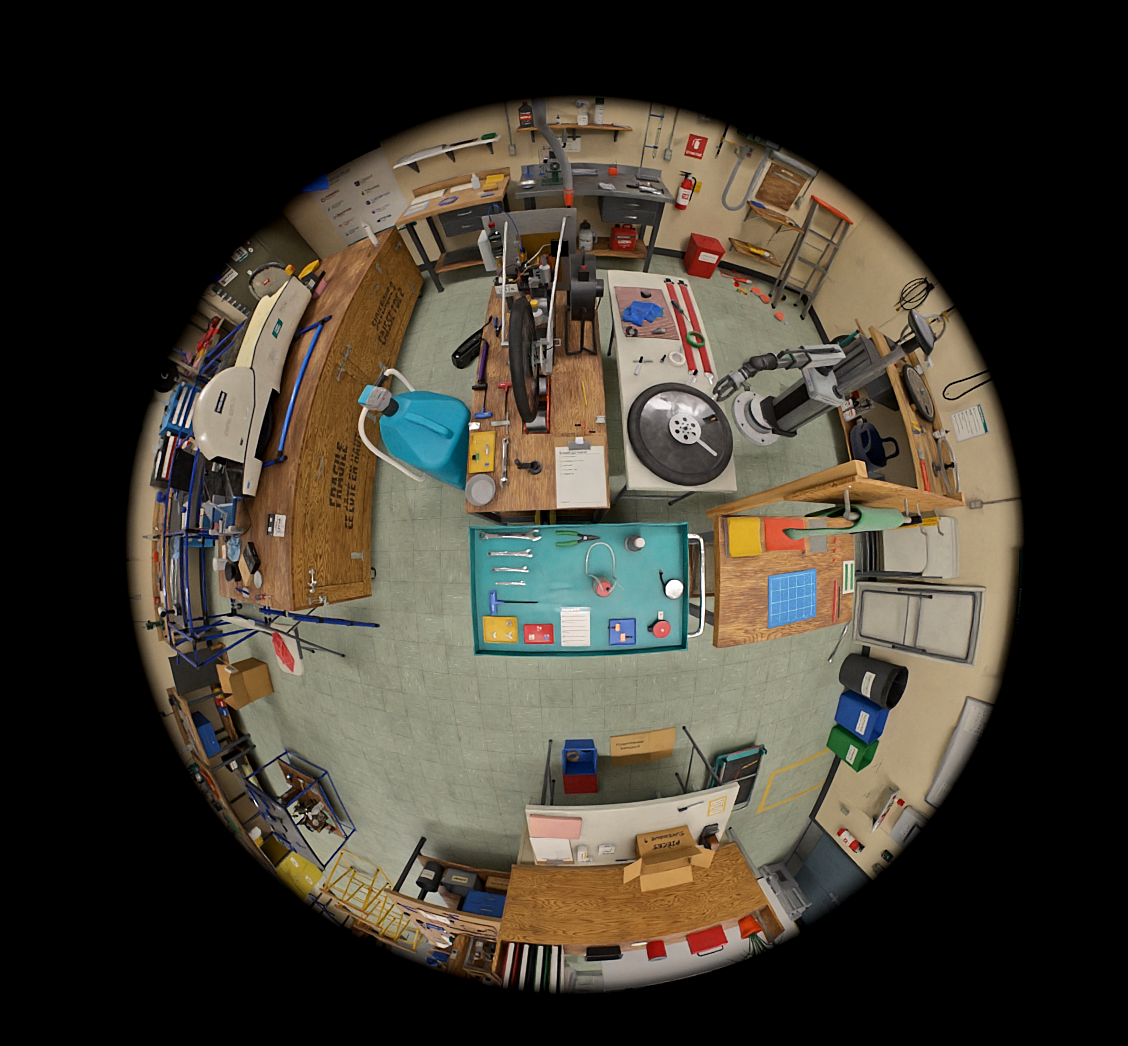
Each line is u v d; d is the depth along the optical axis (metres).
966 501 0.734
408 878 1.608
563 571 0.971
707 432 1.018
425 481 1.789
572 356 1.189
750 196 0.934
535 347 0.867
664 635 0.938
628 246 1.602
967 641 0.653
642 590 0.969
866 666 1.465
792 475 1.799
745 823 1.672
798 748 1.708
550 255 0.843
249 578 0.920
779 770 1.699
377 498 1.785
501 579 0.970
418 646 1.746
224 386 0.534
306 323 1.018
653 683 1.741
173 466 0.671
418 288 1.703
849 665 1.646
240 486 0.825
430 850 1.650
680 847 0.834
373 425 1.592
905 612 1.243
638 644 0.962
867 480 0.350
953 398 0.650
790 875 1.329
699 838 0.973
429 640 1.748
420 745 1.713
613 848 0.951
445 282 1.869
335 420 1.209
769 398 1.662
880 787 0.989
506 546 0.974
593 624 0.965
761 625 0.925
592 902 0.731
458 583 1.764
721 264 1.845
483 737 1.721
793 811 1.668
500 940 0.456
